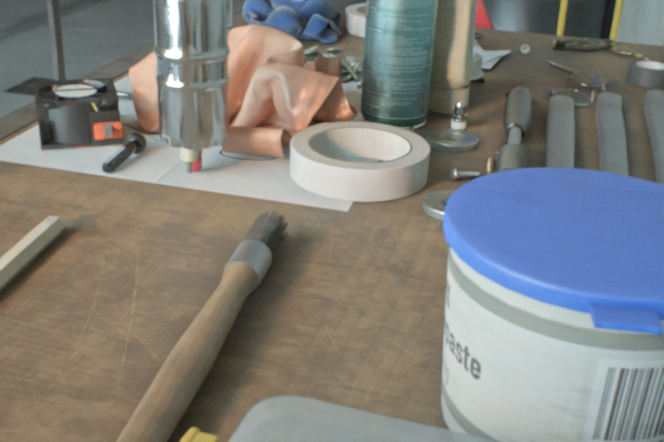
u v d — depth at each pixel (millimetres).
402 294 514
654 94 880
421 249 569
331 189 634
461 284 362
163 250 552
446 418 403
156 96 740
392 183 632
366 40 764
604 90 907
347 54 1020
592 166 720
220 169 679
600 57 1057
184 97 620
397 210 623
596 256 339
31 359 439
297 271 535
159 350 451
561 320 327
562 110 833
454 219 367
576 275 324
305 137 679
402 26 737
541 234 355
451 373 387
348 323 483
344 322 483
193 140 634
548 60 990
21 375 427
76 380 425
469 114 832
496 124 808
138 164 681
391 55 748
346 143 710
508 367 349
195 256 547
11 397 411
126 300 495
